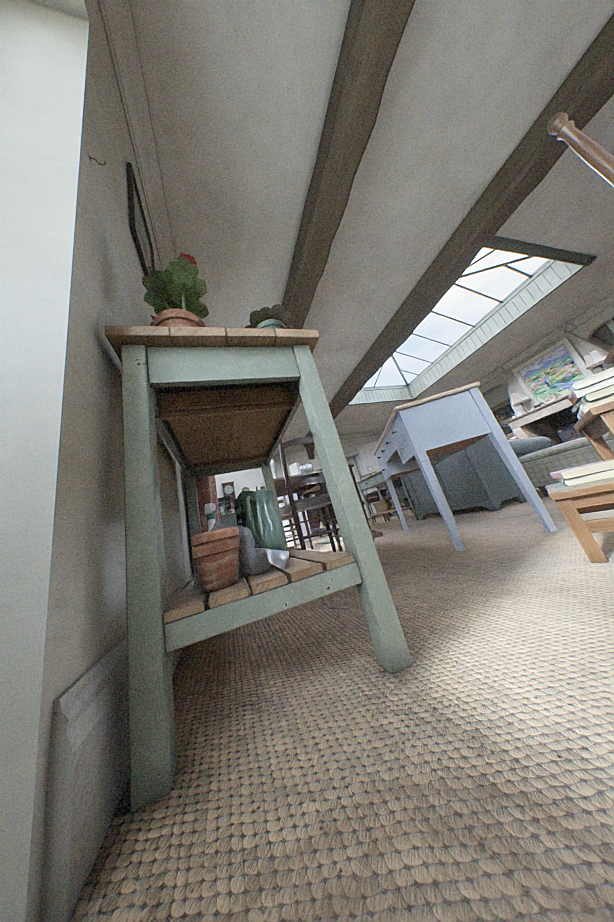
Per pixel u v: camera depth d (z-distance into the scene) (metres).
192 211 1.808
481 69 1.503
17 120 0.554
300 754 0.318
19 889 0.202
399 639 0.444
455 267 2.543
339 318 3.127
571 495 0.677
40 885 0.215
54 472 0.318
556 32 1.440
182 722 0.435
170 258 2.026
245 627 0.827
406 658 0.435
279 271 2.378
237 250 2.120
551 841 0.192
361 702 0.378
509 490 2.233
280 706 0.414
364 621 0.650
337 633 0.621
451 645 0.461
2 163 0.495
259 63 1.306
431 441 1.252
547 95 1.677
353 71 1.289
